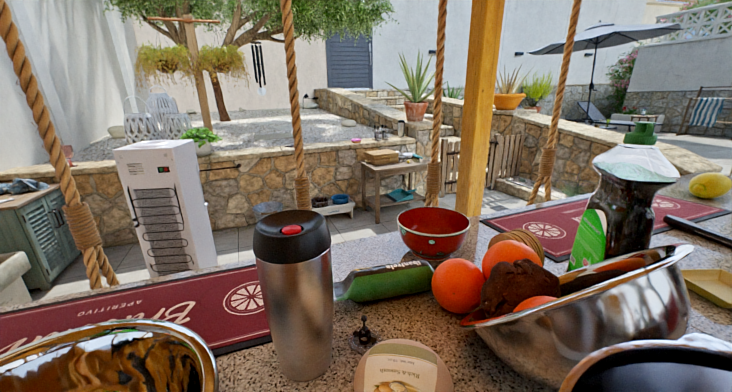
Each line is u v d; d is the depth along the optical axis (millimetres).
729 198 886
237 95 7196
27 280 2085
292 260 295
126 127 2779
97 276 704
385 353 319
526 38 9506
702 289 477
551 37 9824
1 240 1970
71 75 3603
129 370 316
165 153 1668
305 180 816
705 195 872
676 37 7769
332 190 3299
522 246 424
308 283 310
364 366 313
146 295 517
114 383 313
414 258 620
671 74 7884
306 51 7427
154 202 1738
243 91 7215
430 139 3528
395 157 3087
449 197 3749
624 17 10634
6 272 1794
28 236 2013
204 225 2026
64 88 3248
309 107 7269
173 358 306
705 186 864
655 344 158
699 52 7383
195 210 1907
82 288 2151
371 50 7904
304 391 349
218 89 5350
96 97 4127
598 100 11044
